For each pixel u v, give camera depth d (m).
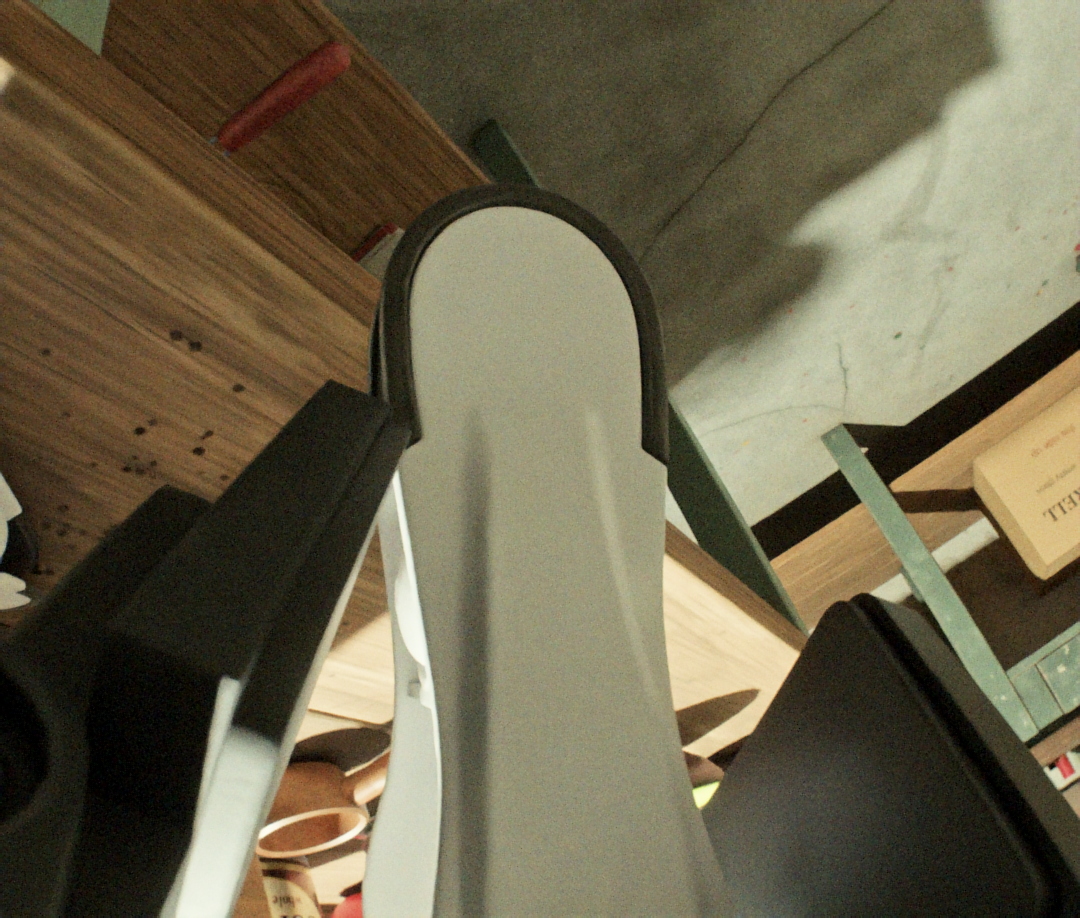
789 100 1.122
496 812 0.053
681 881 0.053
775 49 1.047
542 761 0.055
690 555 0.277
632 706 0.059
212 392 0.142
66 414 0.133
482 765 0.055
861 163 1.262
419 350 0.070
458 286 0.074
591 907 0.051
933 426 2.052
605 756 0.057
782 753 0.067
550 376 0.073
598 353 0.075
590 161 1.099
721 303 1.410
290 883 0.330
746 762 0.072
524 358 0.073
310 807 0.255
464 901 0.051
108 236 0.112
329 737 0.268
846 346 1.638
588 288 0.077
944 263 1.540
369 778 0.265
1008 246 1.571
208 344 0.134
